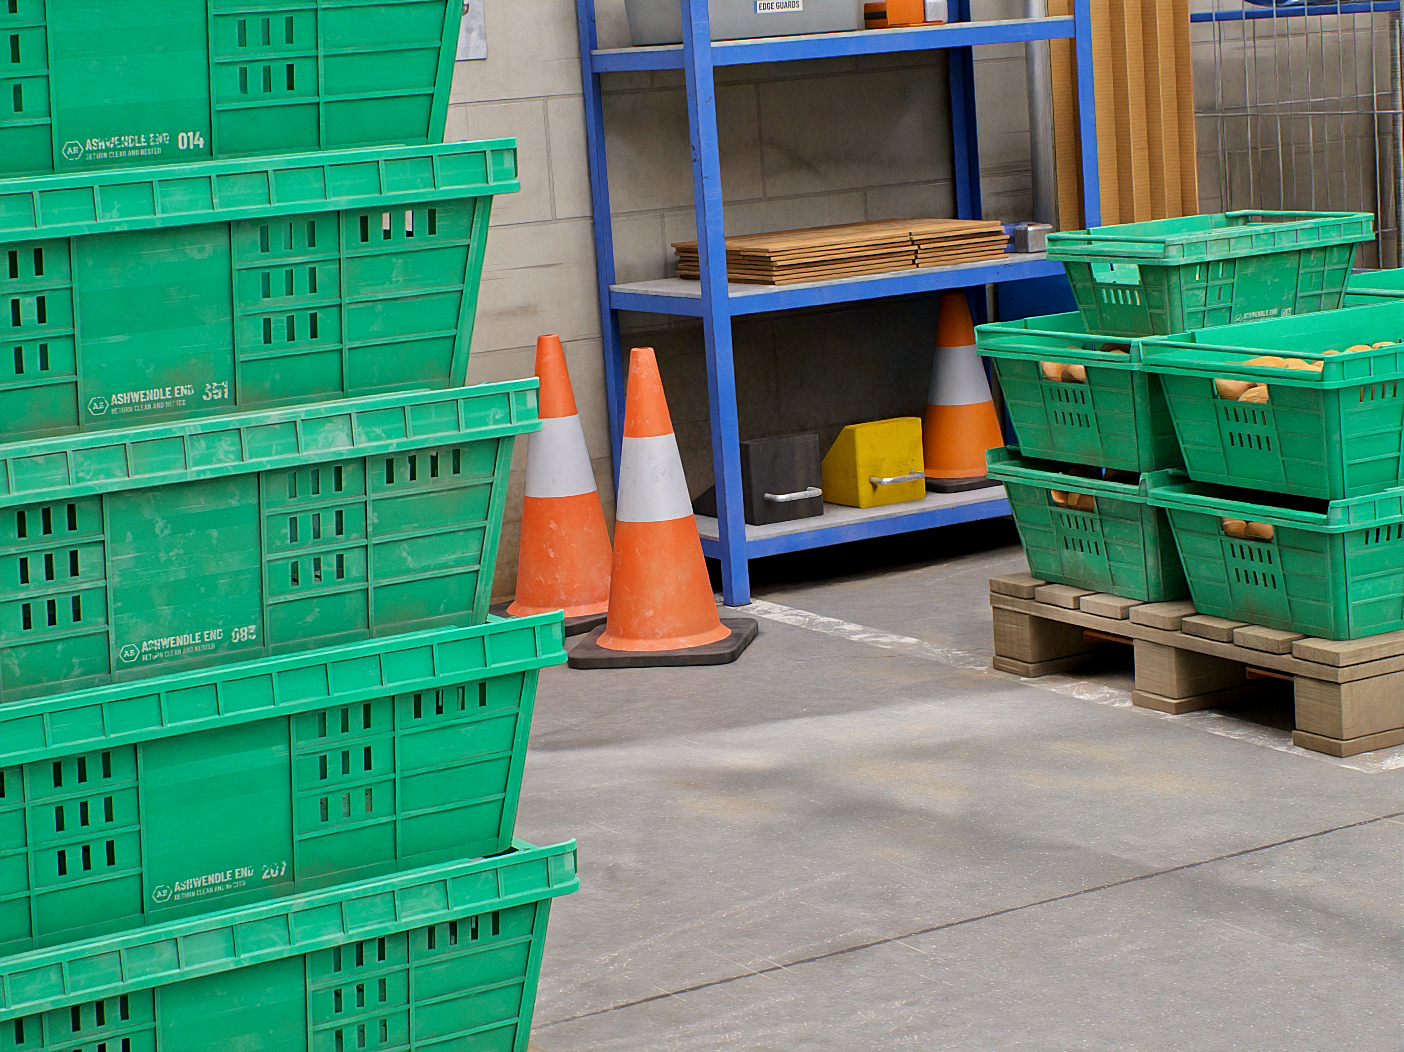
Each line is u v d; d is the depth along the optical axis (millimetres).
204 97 2278
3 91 2199
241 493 2305
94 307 2239
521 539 5304
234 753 2325
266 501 2317
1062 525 4512
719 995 3196
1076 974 3180
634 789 4093
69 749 2236
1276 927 3289
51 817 2261
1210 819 3737
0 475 2193
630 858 3752
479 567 2426
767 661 4852
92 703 2241
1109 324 4513
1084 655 4634
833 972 3245
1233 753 4052
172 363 2282
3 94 2200
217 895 2352
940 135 5955
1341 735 3984
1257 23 6315
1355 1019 2980
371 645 2350
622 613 4932
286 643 2357
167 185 2231
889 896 3510
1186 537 4244
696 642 4911
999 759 4111
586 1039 3087
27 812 2247
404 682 2368
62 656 2268
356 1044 2418
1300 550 4029
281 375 2329
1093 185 5608
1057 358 4404
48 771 2250
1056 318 4648
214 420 2267
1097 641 4600
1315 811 3739
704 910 3508
